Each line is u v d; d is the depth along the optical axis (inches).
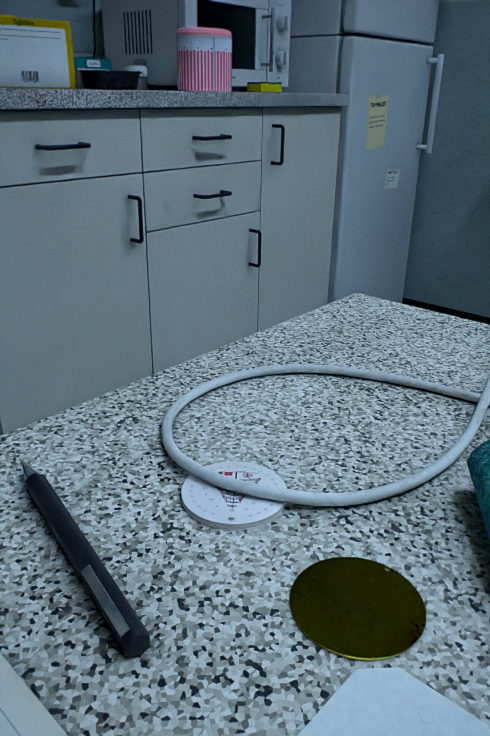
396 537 10.62
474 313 100.34
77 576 9.64
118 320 59.98
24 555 10.05
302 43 80.74
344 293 90.99
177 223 62.26
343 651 8.39
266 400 15.23
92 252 55.51
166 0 65.72
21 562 9.91
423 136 97.11
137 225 58.50
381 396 15.54
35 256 51.34
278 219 74.38
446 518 11.12
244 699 7.75
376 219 92.03
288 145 71.95
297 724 7.46
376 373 16.27
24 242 50.25
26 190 49.13
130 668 8.13
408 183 96.39
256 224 71.56
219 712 7.58
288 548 10.32
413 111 91.39
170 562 9.97
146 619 8.89
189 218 63.31
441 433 13.90
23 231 49.91
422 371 16.98
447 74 91.99
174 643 8.51
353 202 85.94
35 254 51.29
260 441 13.45
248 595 9.34
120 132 54.22
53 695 7.75
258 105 65.20
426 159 97.90
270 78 76.98
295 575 9.75
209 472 11.65
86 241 54.70
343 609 9.07
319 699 7.77
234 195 67.41
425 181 99.07
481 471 10.87
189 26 65.49
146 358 64.24
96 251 55.80
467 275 99.20
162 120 57.29
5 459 12.62
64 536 10.02
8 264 49.73
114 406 14.80
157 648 8.43
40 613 8.95
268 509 11.05
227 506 11.11
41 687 7.85
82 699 7.71
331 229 83.66
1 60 47.54
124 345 61.46
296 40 81.17
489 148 91.26
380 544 10.45
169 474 12.24
